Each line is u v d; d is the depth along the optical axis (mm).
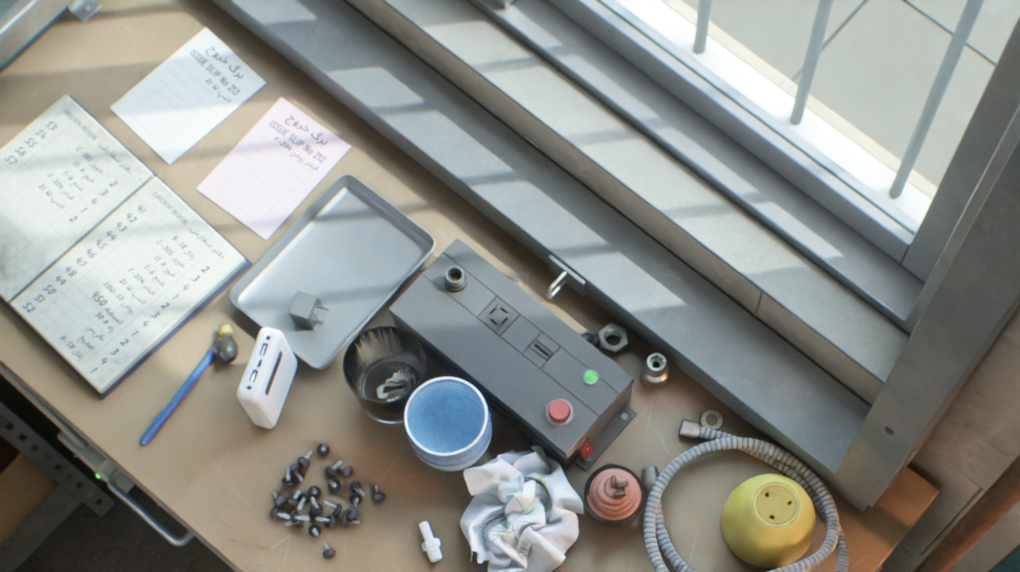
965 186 1312
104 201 1648
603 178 1575
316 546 1558
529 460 1556
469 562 1554
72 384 1606
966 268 1021
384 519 1566
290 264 1645
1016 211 925
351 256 1648
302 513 1568
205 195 1667
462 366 1548
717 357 1566
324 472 1580
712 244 1530
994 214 945
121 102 1698
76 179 1655
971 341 1098
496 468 1534
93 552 2530
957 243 1305
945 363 1155
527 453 1569
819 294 1515
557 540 1547
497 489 1560
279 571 1550
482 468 1535
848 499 1563
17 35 1662
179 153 1681
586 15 1549
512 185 1620
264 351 1520
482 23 1599
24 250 1631
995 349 1278
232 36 1725
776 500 1503
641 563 1555
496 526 1550
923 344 1155
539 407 1537
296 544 1558
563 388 1542
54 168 1659
